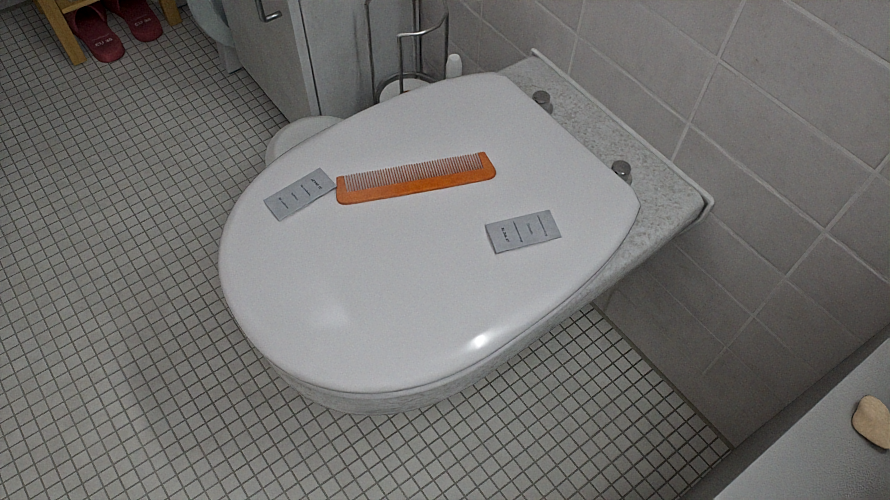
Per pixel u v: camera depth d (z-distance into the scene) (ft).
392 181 2.634
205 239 4.355
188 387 3.812
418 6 4.028
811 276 2.611
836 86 2.135
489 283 2.398
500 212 2.561
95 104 4.991
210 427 3.687
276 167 2.691
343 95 4.165
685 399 3.814
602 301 4.037
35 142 4.778
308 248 2.461
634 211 2.622
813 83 2.195
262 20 3.573
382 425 3.709
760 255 2.782
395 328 2.297
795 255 2.624
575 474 3.582
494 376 3.876
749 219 2.727
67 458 3.583
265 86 4.685
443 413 3.751
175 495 3.490
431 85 2.966
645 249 2.717
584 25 2.949
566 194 2.617
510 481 3.559
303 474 3.559
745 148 2.561
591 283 2.611
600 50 2.948
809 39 2.130
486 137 2.766
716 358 3.391
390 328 2.296
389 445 3.652
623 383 3.865
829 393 1.638
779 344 2.955
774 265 2.743
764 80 2.341
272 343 2.280
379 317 2.316
